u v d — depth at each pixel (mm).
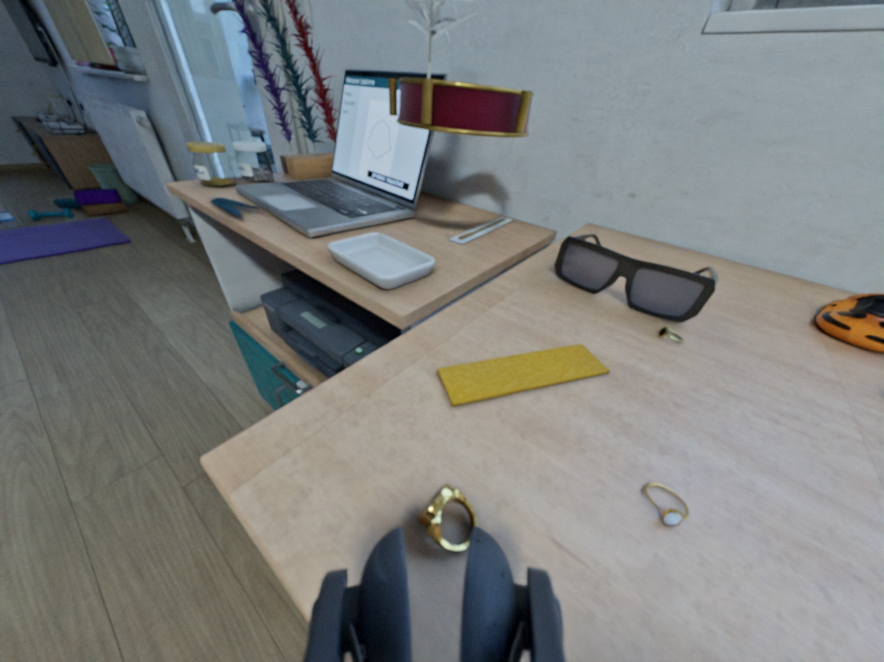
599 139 512
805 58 360
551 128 548
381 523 141
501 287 335
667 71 431
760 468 181
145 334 1323
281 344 760
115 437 946
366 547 133
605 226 564
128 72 1540
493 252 492
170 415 1022
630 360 252
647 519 152
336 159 716
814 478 179
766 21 365
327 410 187
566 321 291
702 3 387
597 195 550
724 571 137
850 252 402
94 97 2022
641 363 250
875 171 364
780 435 202
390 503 148
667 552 141
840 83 353
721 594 130
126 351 1234
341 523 139
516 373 222
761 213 435
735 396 228
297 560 127
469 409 197
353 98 649
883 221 376
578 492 160
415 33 622
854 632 124
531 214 638
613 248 466
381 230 528
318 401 192
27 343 1224
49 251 1796
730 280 405
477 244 514
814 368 265
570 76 499
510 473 165
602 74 474
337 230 493
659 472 173
